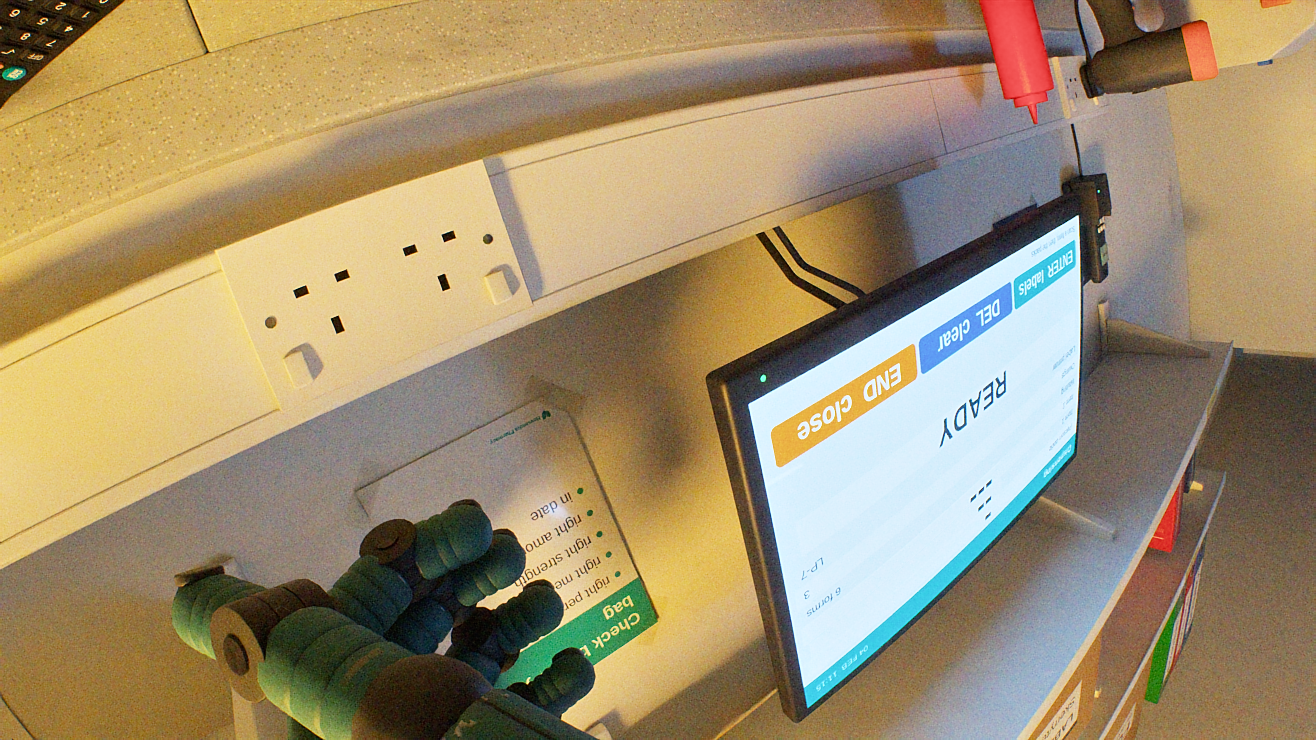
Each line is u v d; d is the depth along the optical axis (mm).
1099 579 487
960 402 392
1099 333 903
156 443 239
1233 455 1476
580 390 407
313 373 271
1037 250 416
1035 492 502
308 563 321
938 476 397
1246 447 1476
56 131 213
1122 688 587
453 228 302
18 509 201
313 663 73
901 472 370
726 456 307
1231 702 844
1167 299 1172
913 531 396
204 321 248
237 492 297
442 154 344
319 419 320
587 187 348
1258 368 1809
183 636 84
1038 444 482
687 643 475
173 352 241
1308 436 1365
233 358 257
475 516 129
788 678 361
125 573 263
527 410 386
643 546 444
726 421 292
